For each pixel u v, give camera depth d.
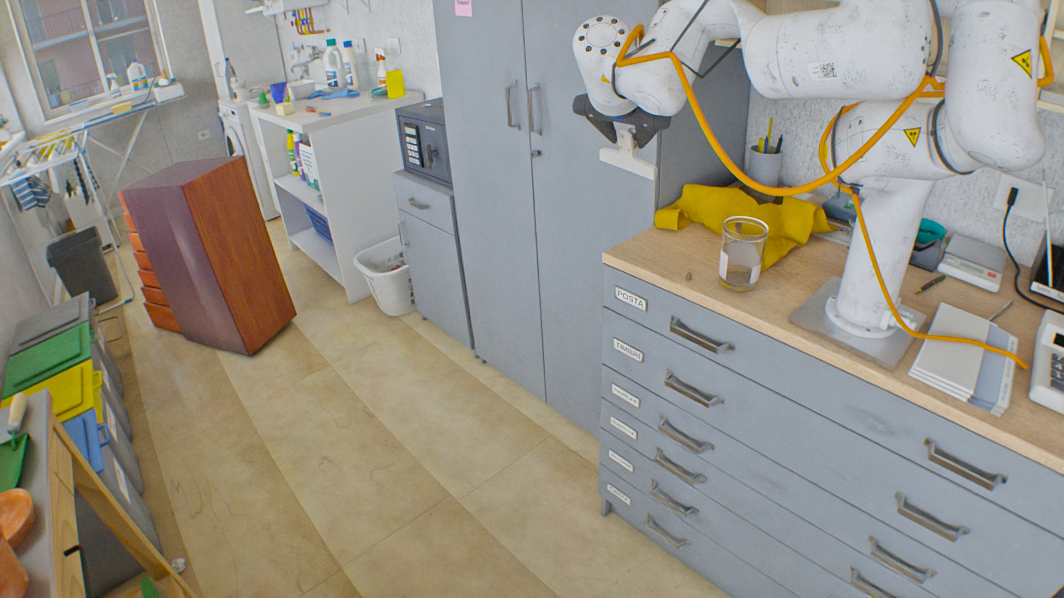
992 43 0.345
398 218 2.585
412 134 1.873
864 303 0.741
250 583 1.304
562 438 1.774
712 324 0.903
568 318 1.555
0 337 1.606
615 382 1.174
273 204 3.545
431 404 1.945
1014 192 0.874
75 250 2.476
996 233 0.958
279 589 1.295
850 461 0.780
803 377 0.798
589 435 1.779
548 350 1.702
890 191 0.661
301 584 1.314
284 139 2.842
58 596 0.497
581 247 1.390
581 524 1.479
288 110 2.308
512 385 2.016
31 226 2.695
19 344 1.601
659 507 1.236
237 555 1.381
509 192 1.526
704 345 0.896
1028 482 0.553
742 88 1.253
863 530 0.801
